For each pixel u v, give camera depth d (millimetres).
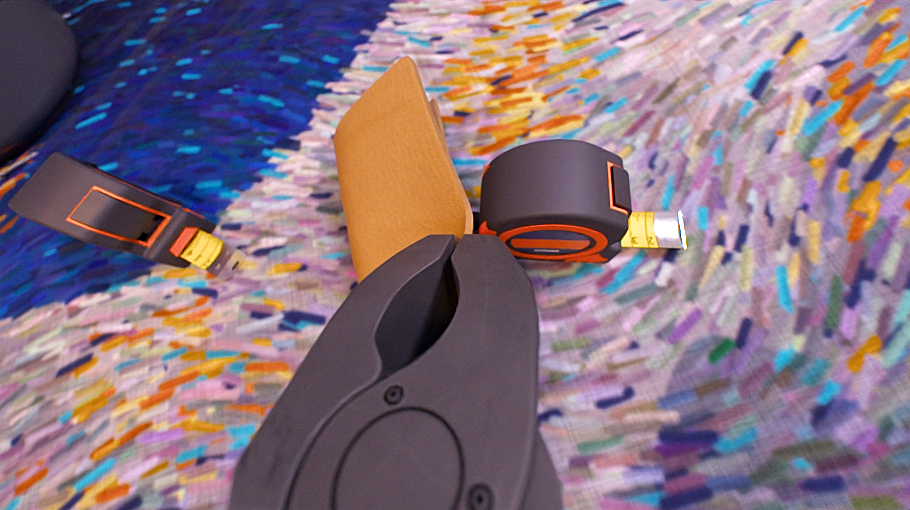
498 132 268
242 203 283
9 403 252
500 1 317
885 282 194
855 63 242
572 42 287
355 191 207
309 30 344
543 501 67
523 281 106
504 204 165
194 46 363
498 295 100
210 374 236
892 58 239
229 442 219
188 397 233
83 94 364
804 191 218
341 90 309
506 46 297
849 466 170
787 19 263
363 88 306
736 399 186
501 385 75
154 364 245
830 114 232
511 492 59
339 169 224
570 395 199
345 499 61
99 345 258
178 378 239
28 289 286
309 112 306
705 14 276
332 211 267
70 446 234
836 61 245
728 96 248
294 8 359
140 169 314
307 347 232
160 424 230
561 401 198
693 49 267
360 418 73
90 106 355
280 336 238
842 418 177
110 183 215
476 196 252
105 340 258
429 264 122
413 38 318
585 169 158
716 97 250
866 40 247
